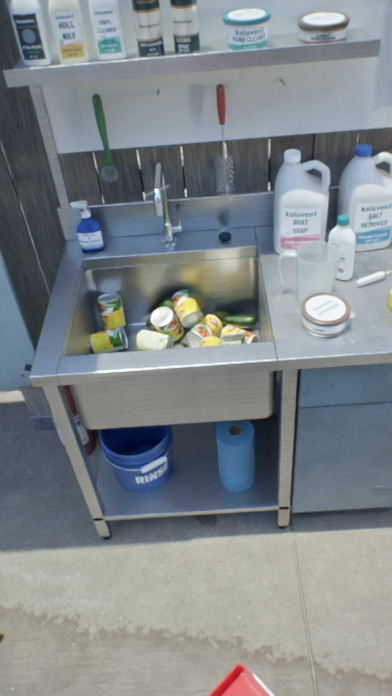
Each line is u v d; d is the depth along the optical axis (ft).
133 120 5.448
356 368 4.877
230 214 6.133
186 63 4.540
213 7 4.824
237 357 4.782
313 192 5.359
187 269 6.135
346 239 5.130
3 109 5.895
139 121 5.456
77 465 5.804
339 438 5.525
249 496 6.554
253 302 6.452
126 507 6.562
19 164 6.300
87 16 4.844
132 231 6.242
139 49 4.678
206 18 4.879
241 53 4.501
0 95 5.800
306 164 5.339
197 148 6.230
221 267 6.130
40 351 5.007
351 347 4.774
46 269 7.251
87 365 4.838
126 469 6.247
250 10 4.656
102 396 5.253
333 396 5.112
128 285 6.258
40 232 6.886
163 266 6.101
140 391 5.222
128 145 5.612
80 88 5.238
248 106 5.389
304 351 4.779
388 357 4.743
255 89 5.286
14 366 7.206
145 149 6.226
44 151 6.208
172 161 6.327
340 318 4.792
